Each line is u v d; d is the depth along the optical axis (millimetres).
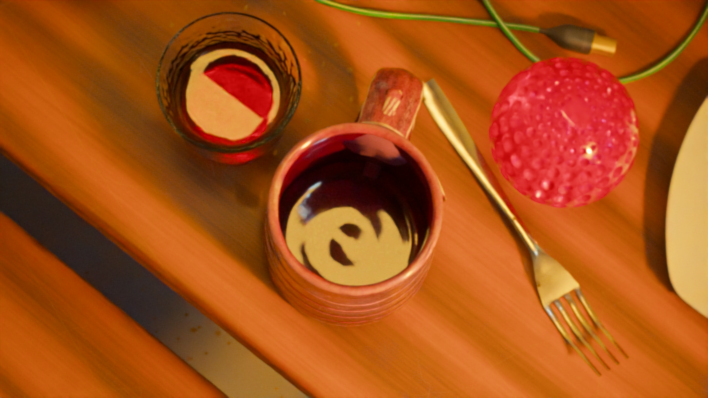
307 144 866
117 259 1721
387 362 954
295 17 983
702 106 958
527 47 981
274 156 971
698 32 984
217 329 1711
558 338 956
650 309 959
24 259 1260
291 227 958
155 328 1711
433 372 953
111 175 969
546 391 952
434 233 859
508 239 965
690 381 953
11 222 1266
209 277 960
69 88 976
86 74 977
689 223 954
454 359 954
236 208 966
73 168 969
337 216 959
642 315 959
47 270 1259
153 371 1248
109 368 1248
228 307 958
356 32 982
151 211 966
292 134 973
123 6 983
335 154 931
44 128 972
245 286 960
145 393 1246
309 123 974
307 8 984
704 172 959
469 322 957
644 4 986
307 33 982
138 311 1713
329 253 956
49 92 976
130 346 1251
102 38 980
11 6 983
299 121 974
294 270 858
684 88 979
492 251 964
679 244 949
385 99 876
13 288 1257
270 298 959
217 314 958
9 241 1262
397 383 952
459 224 966
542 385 952
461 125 971
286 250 857
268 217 861
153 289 1717
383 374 953
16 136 972
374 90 883
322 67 979
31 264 1259
